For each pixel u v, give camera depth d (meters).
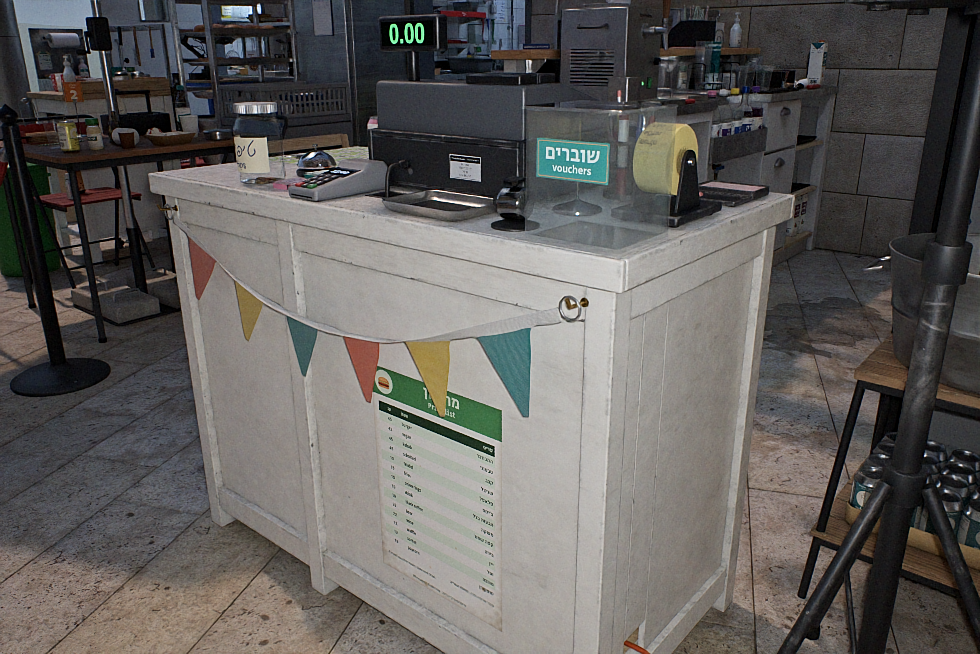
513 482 1.218
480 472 1.261
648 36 2.878
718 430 1.408
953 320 1.360
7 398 2.627
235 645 1.528
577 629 1.184
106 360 2.942
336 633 1.558
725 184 1.377
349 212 1.248
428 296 1.234
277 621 1.591
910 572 1.493
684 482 1.335
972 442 1.803
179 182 1.569
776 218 1.307
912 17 3.902
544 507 1.188
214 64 4.264
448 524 1.351
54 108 4.049
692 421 1.305
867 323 3.278
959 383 1.391
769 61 4.403
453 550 1.361
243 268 1.568
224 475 1.863
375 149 1.441
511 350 1.094
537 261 1.023
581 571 1.146
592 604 1.149
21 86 6.432
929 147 1.706
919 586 1.681
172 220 1.669
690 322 1.215
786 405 2.534
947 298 0.983
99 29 3.173
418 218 1.186
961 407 1.385
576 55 2.919
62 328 3.285
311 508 1.603
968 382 1.378
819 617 1.482
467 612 1.381
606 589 1.146
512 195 1.095
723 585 1.580
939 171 1.705
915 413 1.040
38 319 3.398
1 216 3.919
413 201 1.289
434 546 1.393
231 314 1.646
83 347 3.072
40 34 6.797
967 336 1.348
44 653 1.511
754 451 2.247
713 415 1.373
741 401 1.455
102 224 4.214
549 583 1.224
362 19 5.713
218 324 1.693
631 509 1.192
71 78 3.965
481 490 1.271
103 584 1.706
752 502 1.996
